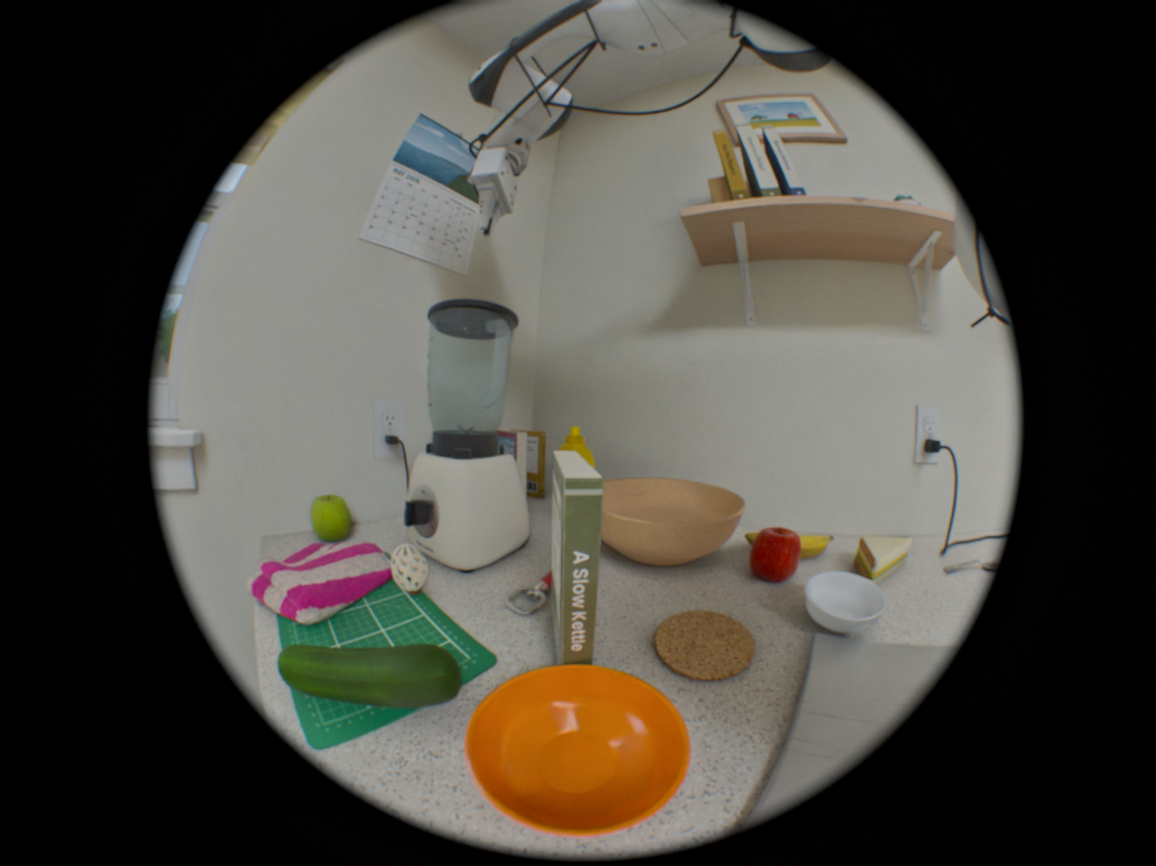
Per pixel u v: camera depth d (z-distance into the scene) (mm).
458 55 321
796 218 310
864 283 345
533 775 72
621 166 651
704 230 414
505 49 150
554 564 209
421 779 51
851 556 290
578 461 198
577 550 144
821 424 420
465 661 167
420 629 192
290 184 191
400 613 206
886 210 187
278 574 143
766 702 113
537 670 135
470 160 512
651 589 305
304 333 304
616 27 109
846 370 387
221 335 168
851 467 380
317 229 275
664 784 55
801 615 204
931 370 266
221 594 127
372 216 358
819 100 251
